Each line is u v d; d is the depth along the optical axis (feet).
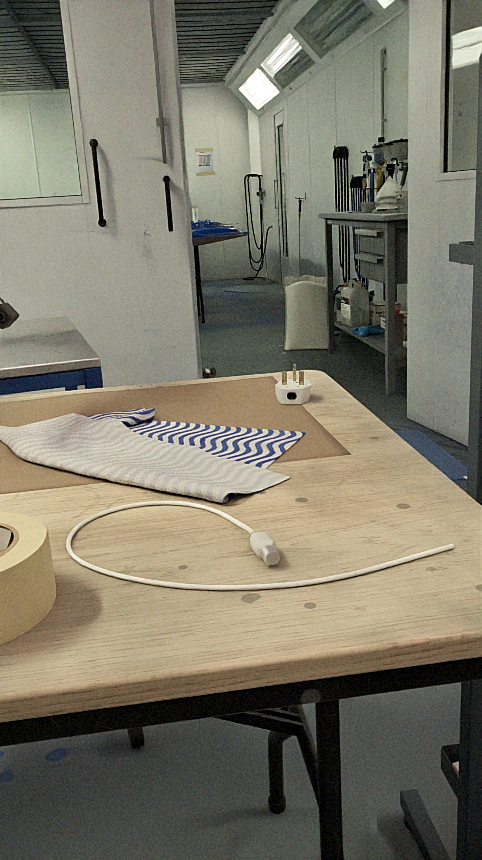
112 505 2.249
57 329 5.185
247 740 4.816
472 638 1.491
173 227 10.182
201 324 21.696
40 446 2.680
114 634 1.564
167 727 4.982
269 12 20.593
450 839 3.990
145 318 10.469
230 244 33.976
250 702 1.612
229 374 15.142
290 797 4.336
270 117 29.634
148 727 4.993
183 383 3.741
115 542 1.997
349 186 19.851
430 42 9.414
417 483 2.275
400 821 4.124
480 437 2.696
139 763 4.674
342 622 1.557
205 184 33.109
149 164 9.918
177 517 2.133
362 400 12.625
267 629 1.548
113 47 9.475
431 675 1.657
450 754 3.748
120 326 10.453
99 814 4.297
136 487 2.382
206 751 4.741
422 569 1.755
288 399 3.217
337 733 2.527
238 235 20.808
